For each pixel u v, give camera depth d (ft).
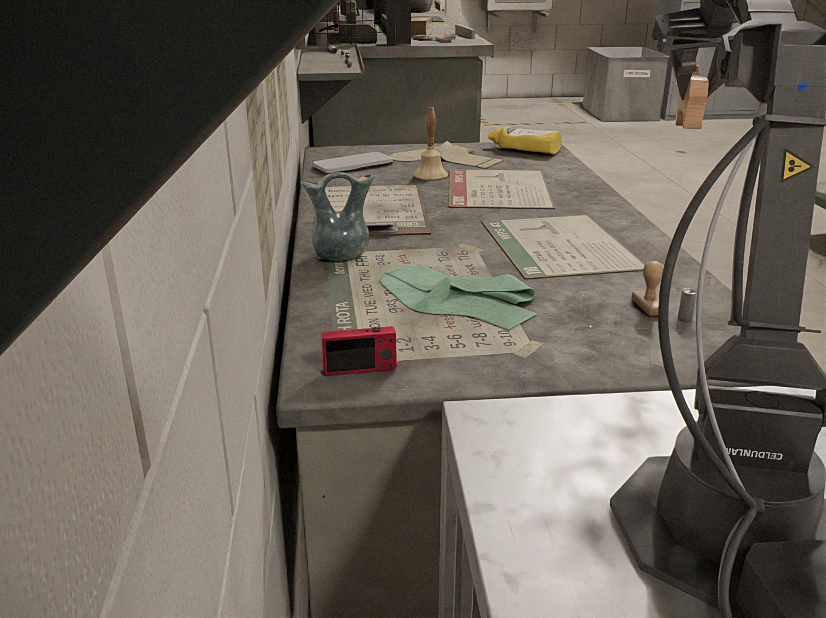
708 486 2.085
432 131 5.778
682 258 4.385
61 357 0.900
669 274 1.754
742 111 19.555
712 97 19.318
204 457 1.755
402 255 4.430
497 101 21.863
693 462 2.168
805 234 2.031
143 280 1.287
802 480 2.094
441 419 3.159
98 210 0.201
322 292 3.972
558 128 18.697
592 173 5.992
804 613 1.796
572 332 3.560
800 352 2.044
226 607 1.959
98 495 1.011
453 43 9.277
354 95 9.310
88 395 0.989
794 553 1.972
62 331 0.907
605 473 2.552
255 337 2.838
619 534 2.290
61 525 0.877
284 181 4.791
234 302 2.342
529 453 2.653
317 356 3.360
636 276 4.152
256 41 0.187
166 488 1.380
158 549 1.304
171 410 1.467
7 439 0.747
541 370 3.246
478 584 2.245
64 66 0.185
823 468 2.142
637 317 3.700
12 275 0.207
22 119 0.190
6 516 0.738
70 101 0.189
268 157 3.735
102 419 1.042
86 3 0.180
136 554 1.172
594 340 3.488
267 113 3.784
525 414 2.871
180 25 0.184
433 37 9.861
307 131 8.974
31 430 0.805
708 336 3.521
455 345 3.443
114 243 1.132
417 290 3.967
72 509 0.914
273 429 3.386
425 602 3.603
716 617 2.008
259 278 3.055
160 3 0.181
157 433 1.333
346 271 4.217
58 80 0.186
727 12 3.087
